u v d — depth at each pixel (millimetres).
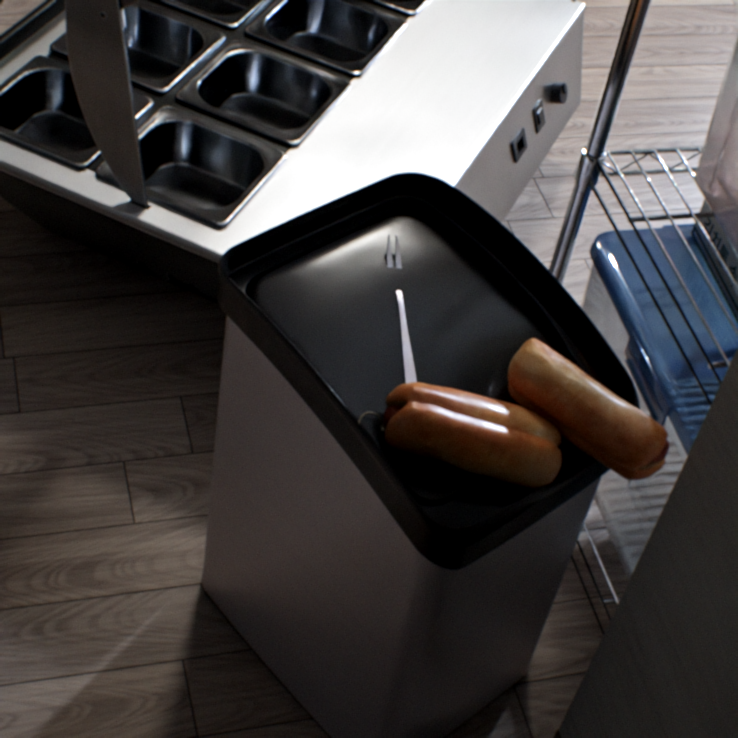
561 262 1427
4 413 1602
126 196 1581
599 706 1230
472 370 1163
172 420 1630
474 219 1242
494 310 1204
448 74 1838
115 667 1396
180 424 1628
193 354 1707
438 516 1089
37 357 1669
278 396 1163
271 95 1835
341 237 1235
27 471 1550
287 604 1319
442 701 1311
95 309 1737
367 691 1269
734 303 1364
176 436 1615
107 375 1664
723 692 1007
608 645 1199
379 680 1242
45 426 1598
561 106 1982
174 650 1419
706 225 1412
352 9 1918
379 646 1214
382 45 1854
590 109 2187
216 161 1704
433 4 1953
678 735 1084
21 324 1702
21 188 1646
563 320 1207
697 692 1046
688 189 2078
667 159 2124
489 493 1115
